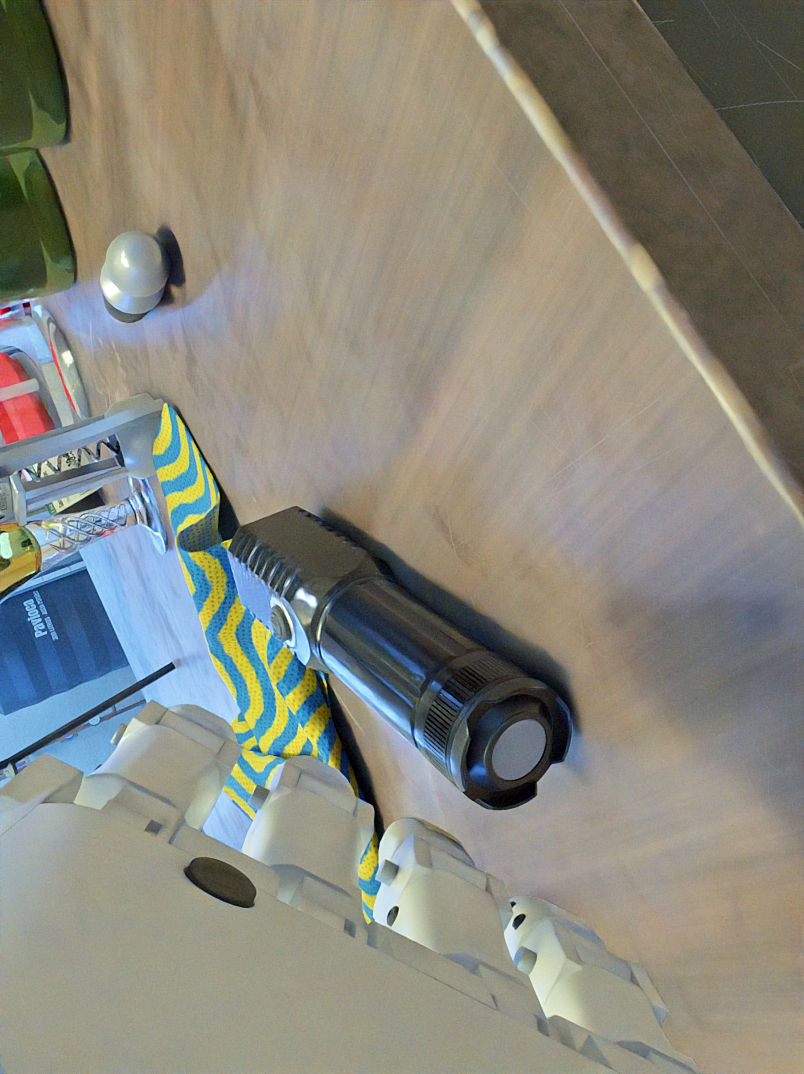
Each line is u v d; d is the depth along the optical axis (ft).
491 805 0.747
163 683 2.593
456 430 0.763
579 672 0.731
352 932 0.309
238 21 0.839
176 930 0.208
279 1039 0.187
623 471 0.602
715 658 0.589
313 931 0.255
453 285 0.693
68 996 0.166
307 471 1.082
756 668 0.560
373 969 0.250
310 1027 0.197
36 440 1.545
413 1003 0.240
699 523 0.559
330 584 0.916
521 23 0.580
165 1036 0.169
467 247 0.662
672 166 0.563
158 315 1.380
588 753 0.762
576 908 0.880
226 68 0.894
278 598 0.955
